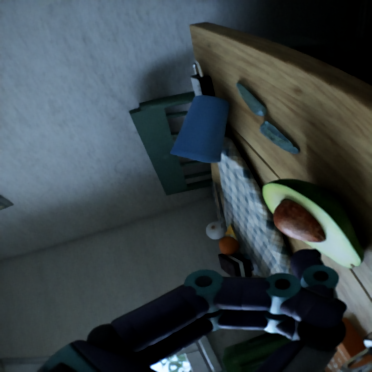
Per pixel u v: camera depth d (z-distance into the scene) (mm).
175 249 904
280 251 314
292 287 74
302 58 164
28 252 961
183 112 549
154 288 808
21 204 705
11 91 416
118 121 589
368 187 140
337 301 66
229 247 601
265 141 267
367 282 167
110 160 690
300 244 283
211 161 311
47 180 666
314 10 447
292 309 69
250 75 227
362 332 184
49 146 574
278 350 60
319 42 288
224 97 322
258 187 329
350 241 149
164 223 990
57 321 742
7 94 417
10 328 716
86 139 600
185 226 967
